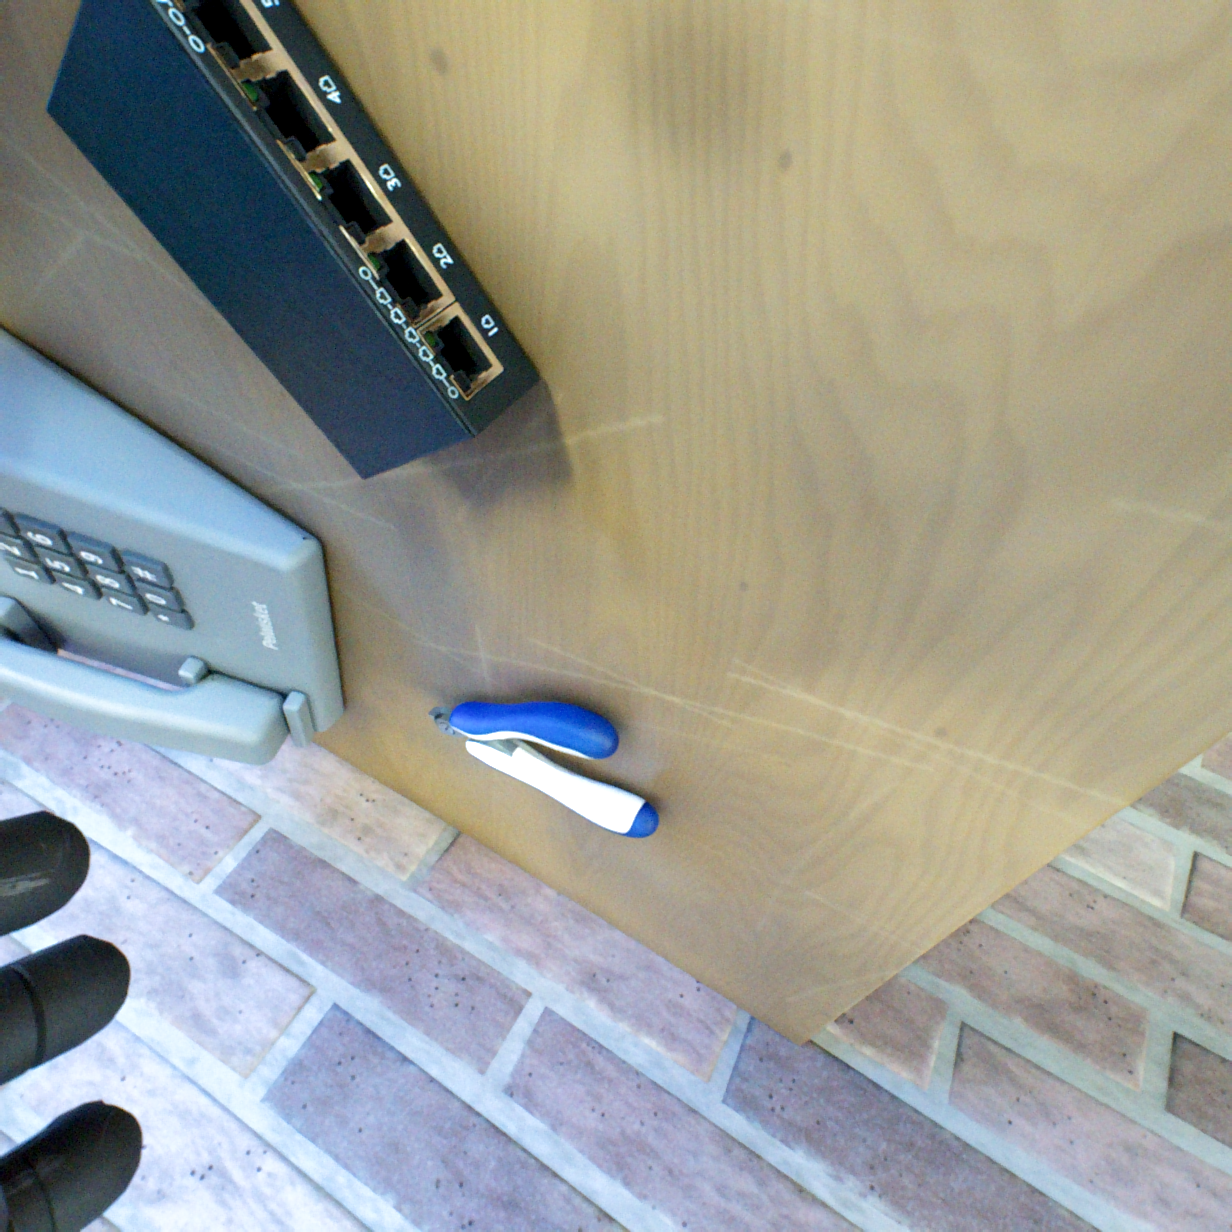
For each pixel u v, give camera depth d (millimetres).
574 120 136
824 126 117
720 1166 431
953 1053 473
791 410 154
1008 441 136
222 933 487
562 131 139
